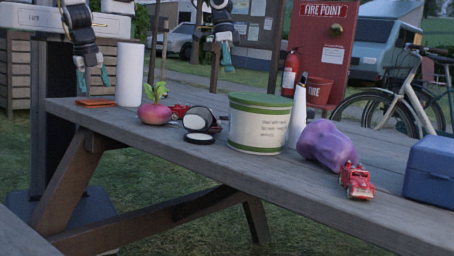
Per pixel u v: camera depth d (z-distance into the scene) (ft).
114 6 4.817
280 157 2.866
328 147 2.594
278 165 2.672
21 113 13.883
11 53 12.545
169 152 2.900
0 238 3.299
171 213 4.634
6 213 3.726
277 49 15.393
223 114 4.248
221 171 2.584
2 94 13.033
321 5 14.092
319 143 2.682
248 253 6.277
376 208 2.104
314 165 2.752
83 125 3.641
